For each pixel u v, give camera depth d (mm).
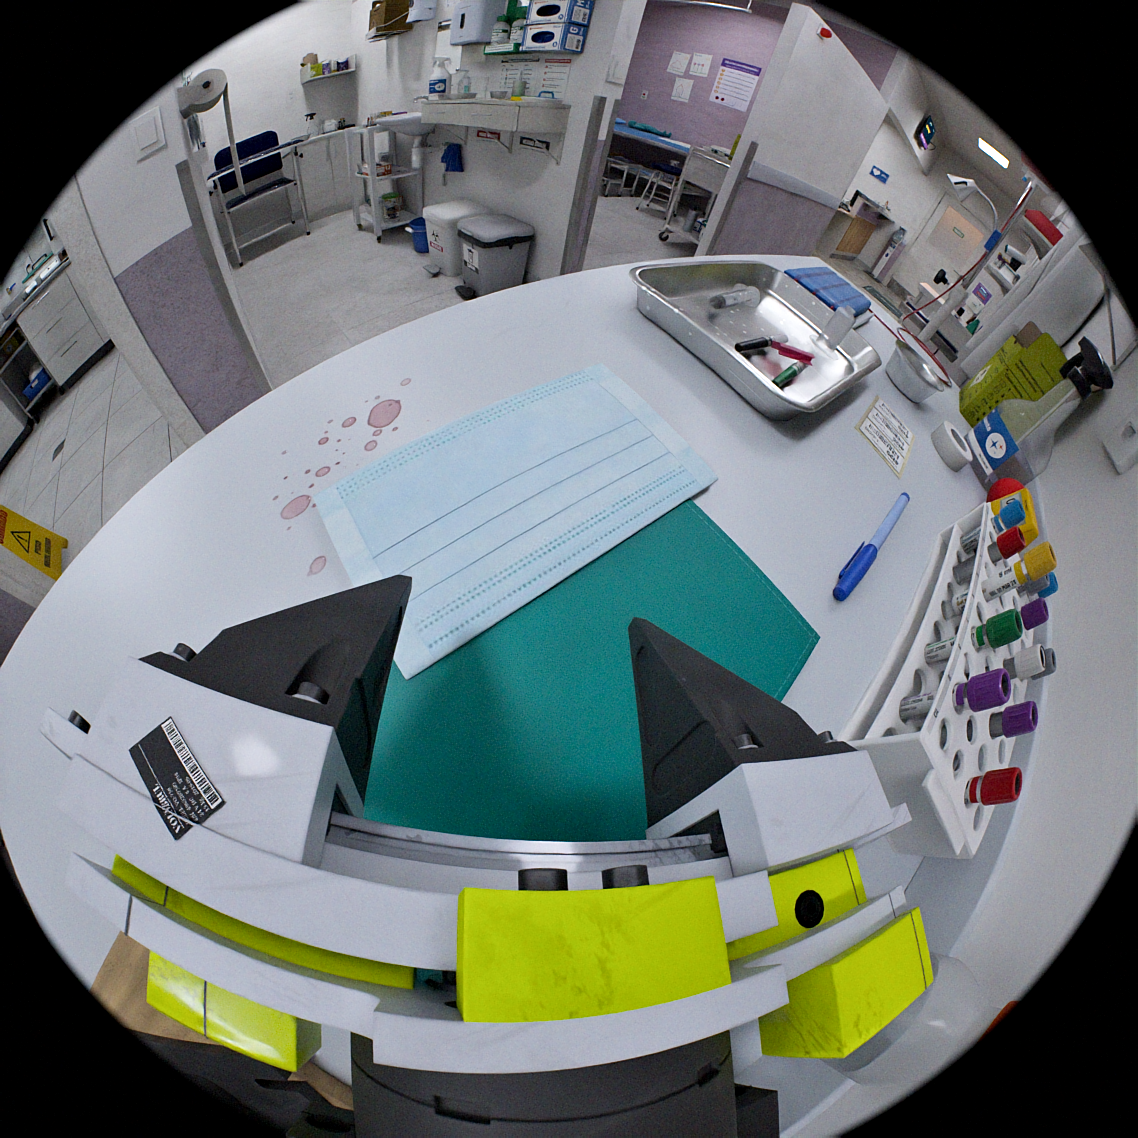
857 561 192
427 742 136
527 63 636
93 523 894
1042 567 99
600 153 915
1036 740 110
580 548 170
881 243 3158
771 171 1280
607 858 59
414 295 1538
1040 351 188
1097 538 121
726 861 56
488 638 154
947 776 99
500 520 170
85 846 70
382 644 81
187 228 399
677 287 278
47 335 666
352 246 1752
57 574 721
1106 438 112
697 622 169
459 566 160
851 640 182
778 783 61
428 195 1624
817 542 203
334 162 1586
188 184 302
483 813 129
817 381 271
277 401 190
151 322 509
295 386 196
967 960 51
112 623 125
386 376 205
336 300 1490
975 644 126
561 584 167
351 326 1411
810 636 174
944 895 97
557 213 1204
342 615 80
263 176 1416
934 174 1622
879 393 297
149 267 393
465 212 1322
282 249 1749
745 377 223
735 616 172
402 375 207
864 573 189
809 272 340
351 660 67
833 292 329
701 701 84
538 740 142
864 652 181
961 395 383
